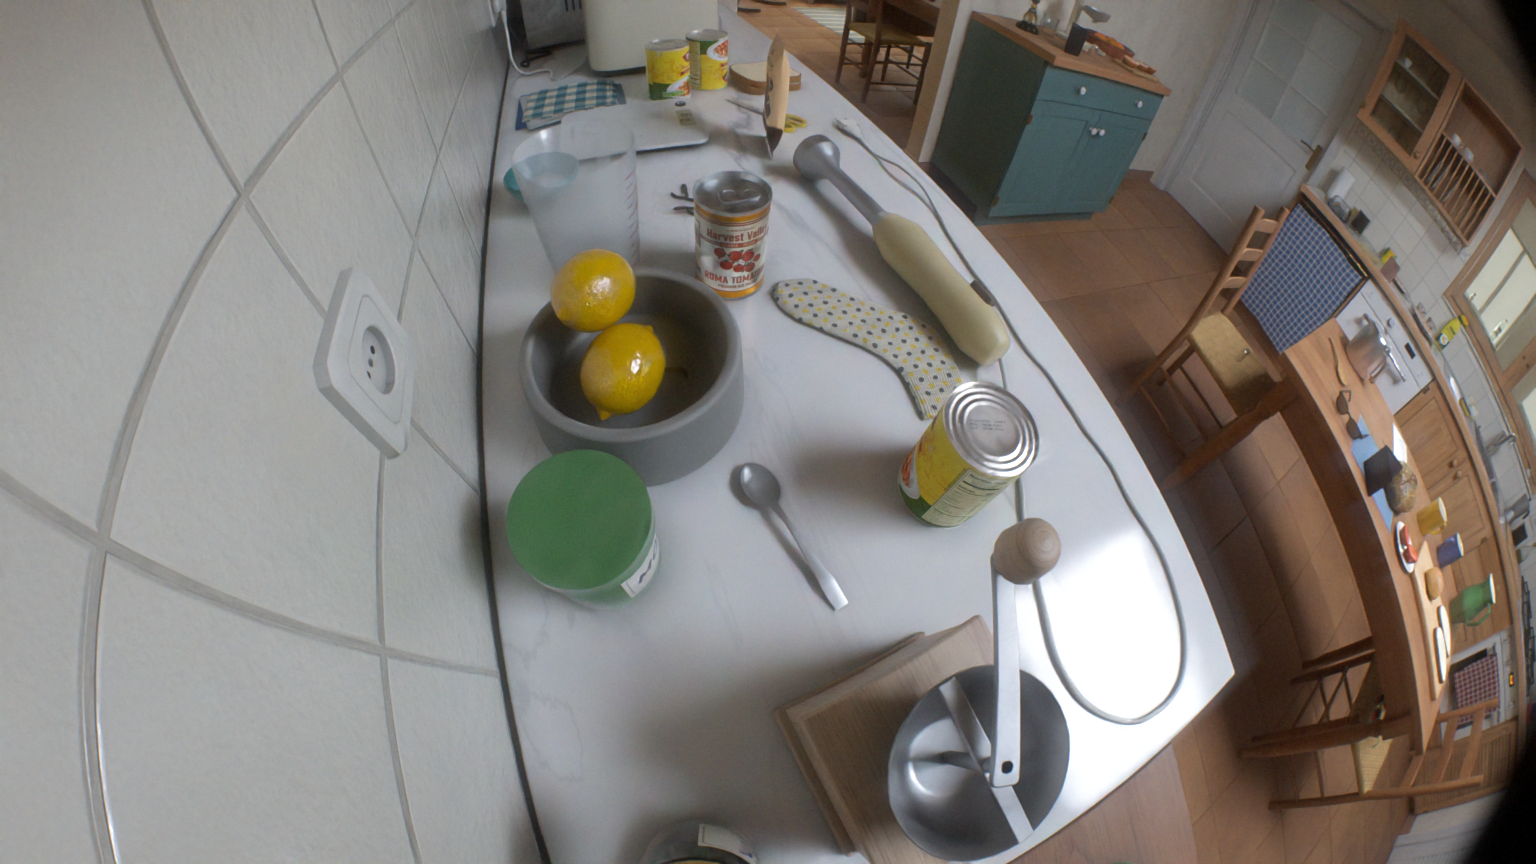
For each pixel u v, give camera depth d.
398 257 0.306
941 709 0.209
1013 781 0.144
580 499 0.294
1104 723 0.269
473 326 0.473
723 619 0.339
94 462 0.063
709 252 0.460
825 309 0.489
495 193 0.630
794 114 0.749
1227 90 1.656
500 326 0.491
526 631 0.331
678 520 0.380
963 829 0.163
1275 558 1.090
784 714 0.292
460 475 0.355
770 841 0.250
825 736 0.213
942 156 2.061
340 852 0.096
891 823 0.184
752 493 0.390
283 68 0.155
